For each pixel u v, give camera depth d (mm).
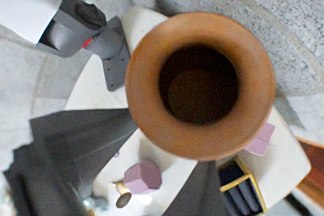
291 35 75
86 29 96
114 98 212
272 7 70
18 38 139
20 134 299
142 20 194
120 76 196
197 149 57
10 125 236
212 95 154
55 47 92
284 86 149
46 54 249
